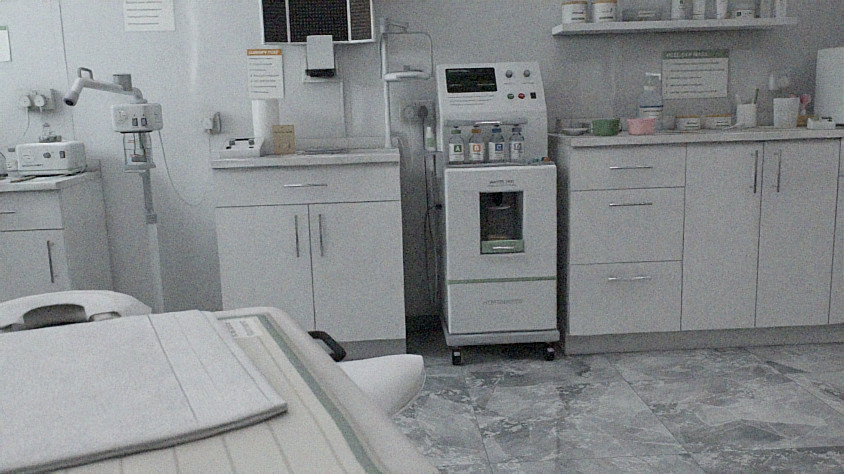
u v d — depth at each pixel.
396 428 0.752
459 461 2.284
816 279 3.118
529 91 3.148
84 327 1.009
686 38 3.417
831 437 2.363
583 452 2.316
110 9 3.281
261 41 3.227
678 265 3.080
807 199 3.056
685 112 3.475
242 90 3.367
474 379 2.944
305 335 1.049
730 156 3.010
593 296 3.086
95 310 1.253
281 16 3.244
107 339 0.958
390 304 3.115
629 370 2.988
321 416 0.732
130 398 0.775
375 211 3.044
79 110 3.349
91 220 3.267
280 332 1.012
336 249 3.064
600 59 3.415
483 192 2.983
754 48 3.438
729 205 3.046
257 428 0.711
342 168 3.008
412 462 0.669
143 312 1.279
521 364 3.093
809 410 2.566
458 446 2.382
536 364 3.087
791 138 2.989
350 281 3.090
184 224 3.460
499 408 2.663
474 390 2.834
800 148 3.018
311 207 3.029
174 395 0.777
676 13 3.282
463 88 3.150
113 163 3.397
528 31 3.379
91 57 3.312
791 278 3.112
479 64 3.218
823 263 3.107
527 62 3.228
